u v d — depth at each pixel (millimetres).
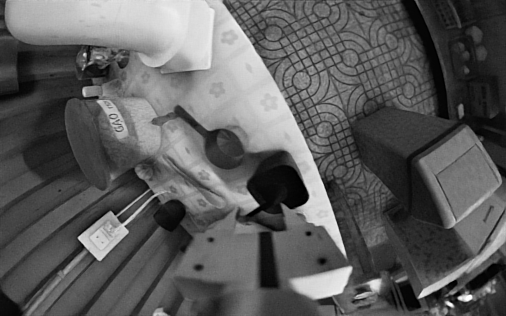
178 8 146
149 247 359
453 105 455
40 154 168
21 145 112
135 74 283
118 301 195
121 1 70
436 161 280
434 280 330
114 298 185
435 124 350
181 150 338
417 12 399
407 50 573
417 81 632
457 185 207
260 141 284
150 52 166
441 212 227
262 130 274
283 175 230
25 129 124
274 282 67
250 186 247
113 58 235
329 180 1122
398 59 628
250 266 92
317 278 74
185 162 350
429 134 351
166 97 291
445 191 234
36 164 153
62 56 231
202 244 120
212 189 364
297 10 689
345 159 1023
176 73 264
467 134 205
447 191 228
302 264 87
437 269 364
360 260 466
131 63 273
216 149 295
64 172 221
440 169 264
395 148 457
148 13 107
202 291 81
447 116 611
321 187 293
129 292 237
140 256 318
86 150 187
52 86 209
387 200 1055
